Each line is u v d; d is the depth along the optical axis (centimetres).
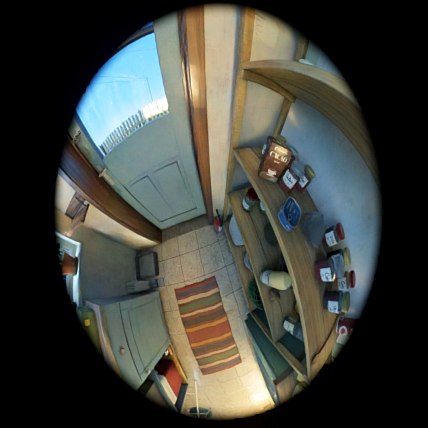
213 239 115.5
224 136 39.2
